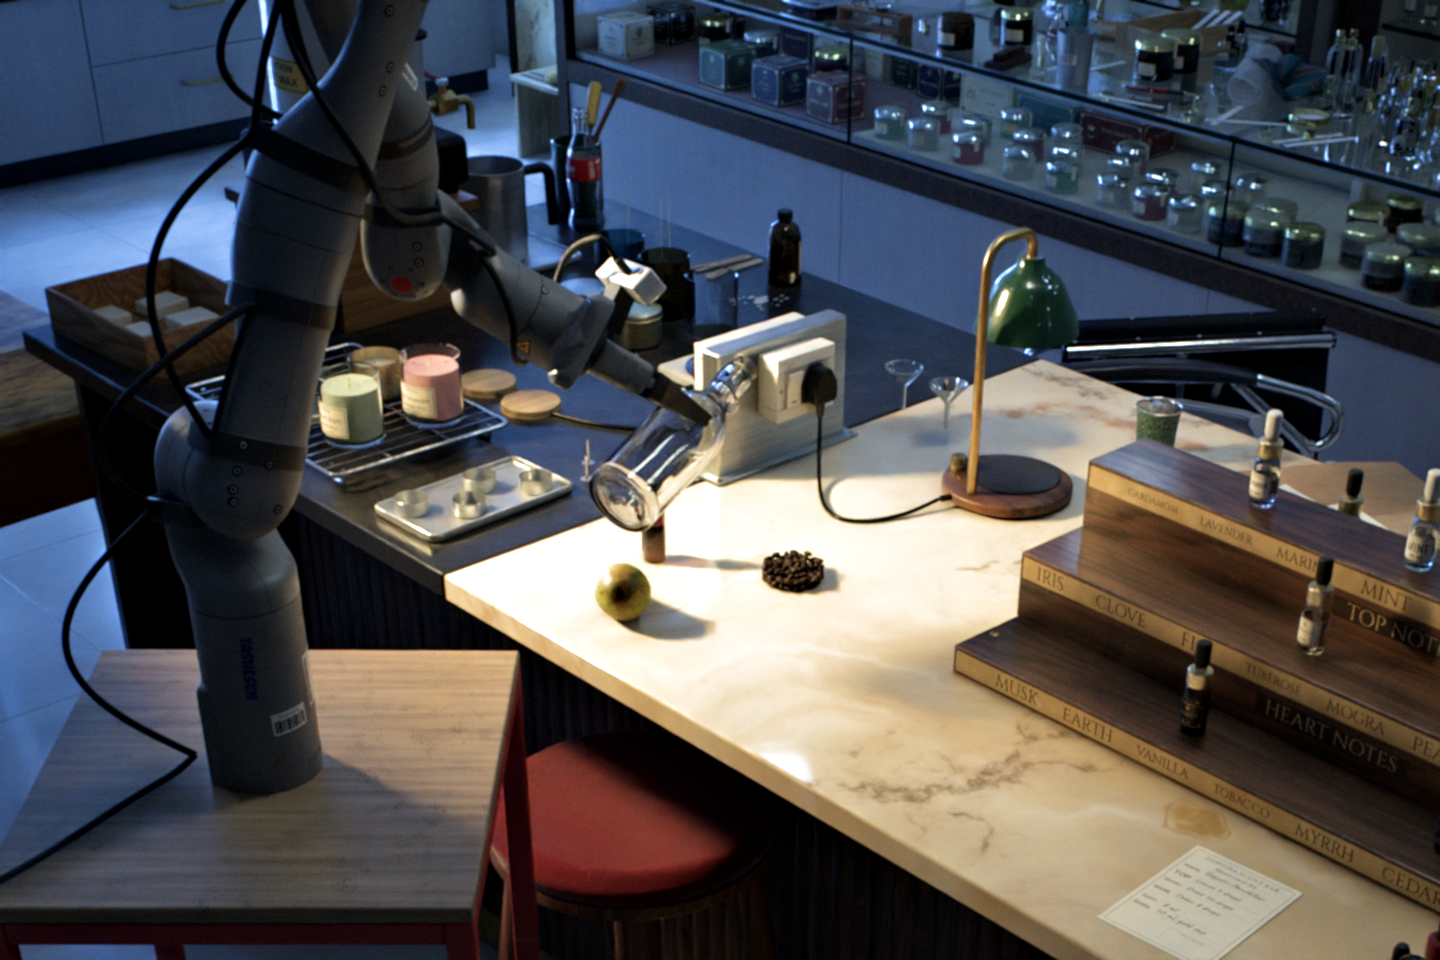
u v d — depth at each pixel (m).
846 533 2.304
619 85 3.105
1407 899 1.749
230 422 1.633
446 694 1.977
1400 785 1.820
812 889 2.534
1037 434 2.539
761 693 2.011
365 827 1.789
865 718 1.976
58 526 4.377
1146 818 1.843
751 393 2.385
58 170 6.342
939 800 1.861
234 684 1.766
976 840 1.809
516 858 2.161
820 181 4.631
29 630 4.004
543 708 2.822
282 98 2.692
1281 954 1.682
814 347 2.378
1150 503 2.021
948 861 1.782
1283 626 1.930
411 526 2.274
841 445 2.501
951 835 1.815
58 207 6.112
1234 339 3.320
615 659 2.061
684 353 2.738
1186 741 1.894
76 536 4.340
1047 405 2.615
